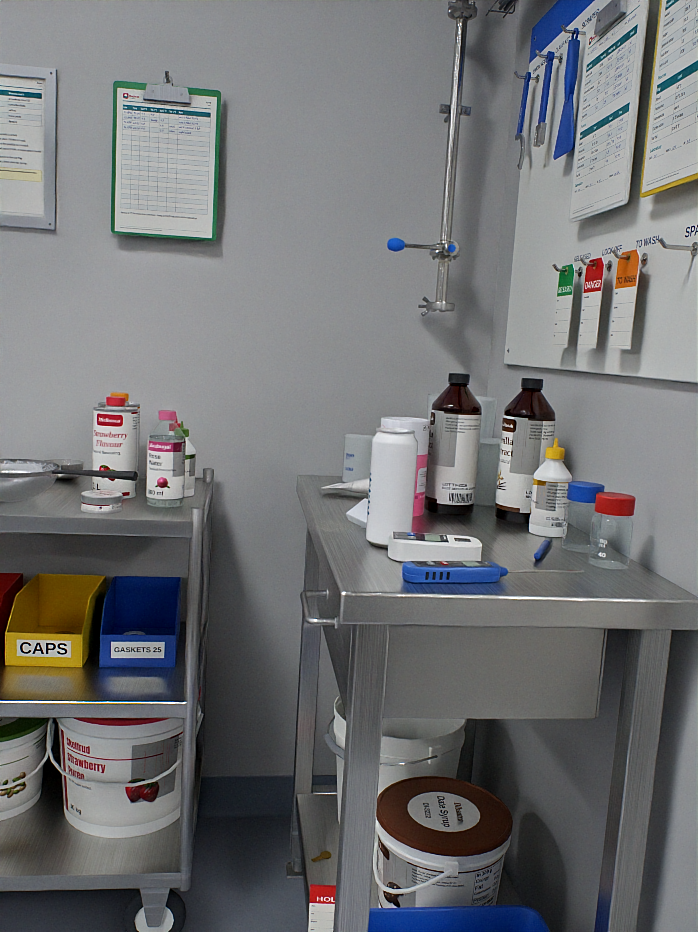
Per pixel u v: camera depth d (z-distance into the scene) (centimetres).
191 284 191.5
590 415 142.3
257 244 191.9
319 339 196.8
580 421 146.4
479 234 197.5
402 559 112.2
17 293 187.4
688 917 106.0
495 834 141.1
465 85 192.0
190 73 184.8
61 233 186.6
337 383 198.9
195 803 184.1
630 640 108.5
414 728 186.4
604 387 137.2
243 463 199.1
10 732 172.3
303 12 185.6
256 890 183.4
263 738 210.1
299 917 175.6
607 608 101.7
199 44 184.1
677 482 113.1
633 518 125.3
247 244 191.7
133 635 170.0
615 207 127.4
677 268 113.0
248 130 188.0
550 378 161.7
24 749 174.3
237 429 197.7
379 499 118.8
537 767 160.0
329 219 193.0
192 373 194.6
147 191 184.3
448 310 187.6
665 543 115.6
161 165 183.9
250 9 184.2
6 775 172.5
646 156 117.3
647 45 124.5
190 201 185.7
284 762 211.8
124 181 183.5
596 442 139.5
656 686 106.8
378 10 187.4
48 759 199.8
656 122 114.8
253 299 193.7
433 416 146.5
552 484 132.3
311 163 190.6
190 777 156.8
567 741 146.3
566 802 145.6
